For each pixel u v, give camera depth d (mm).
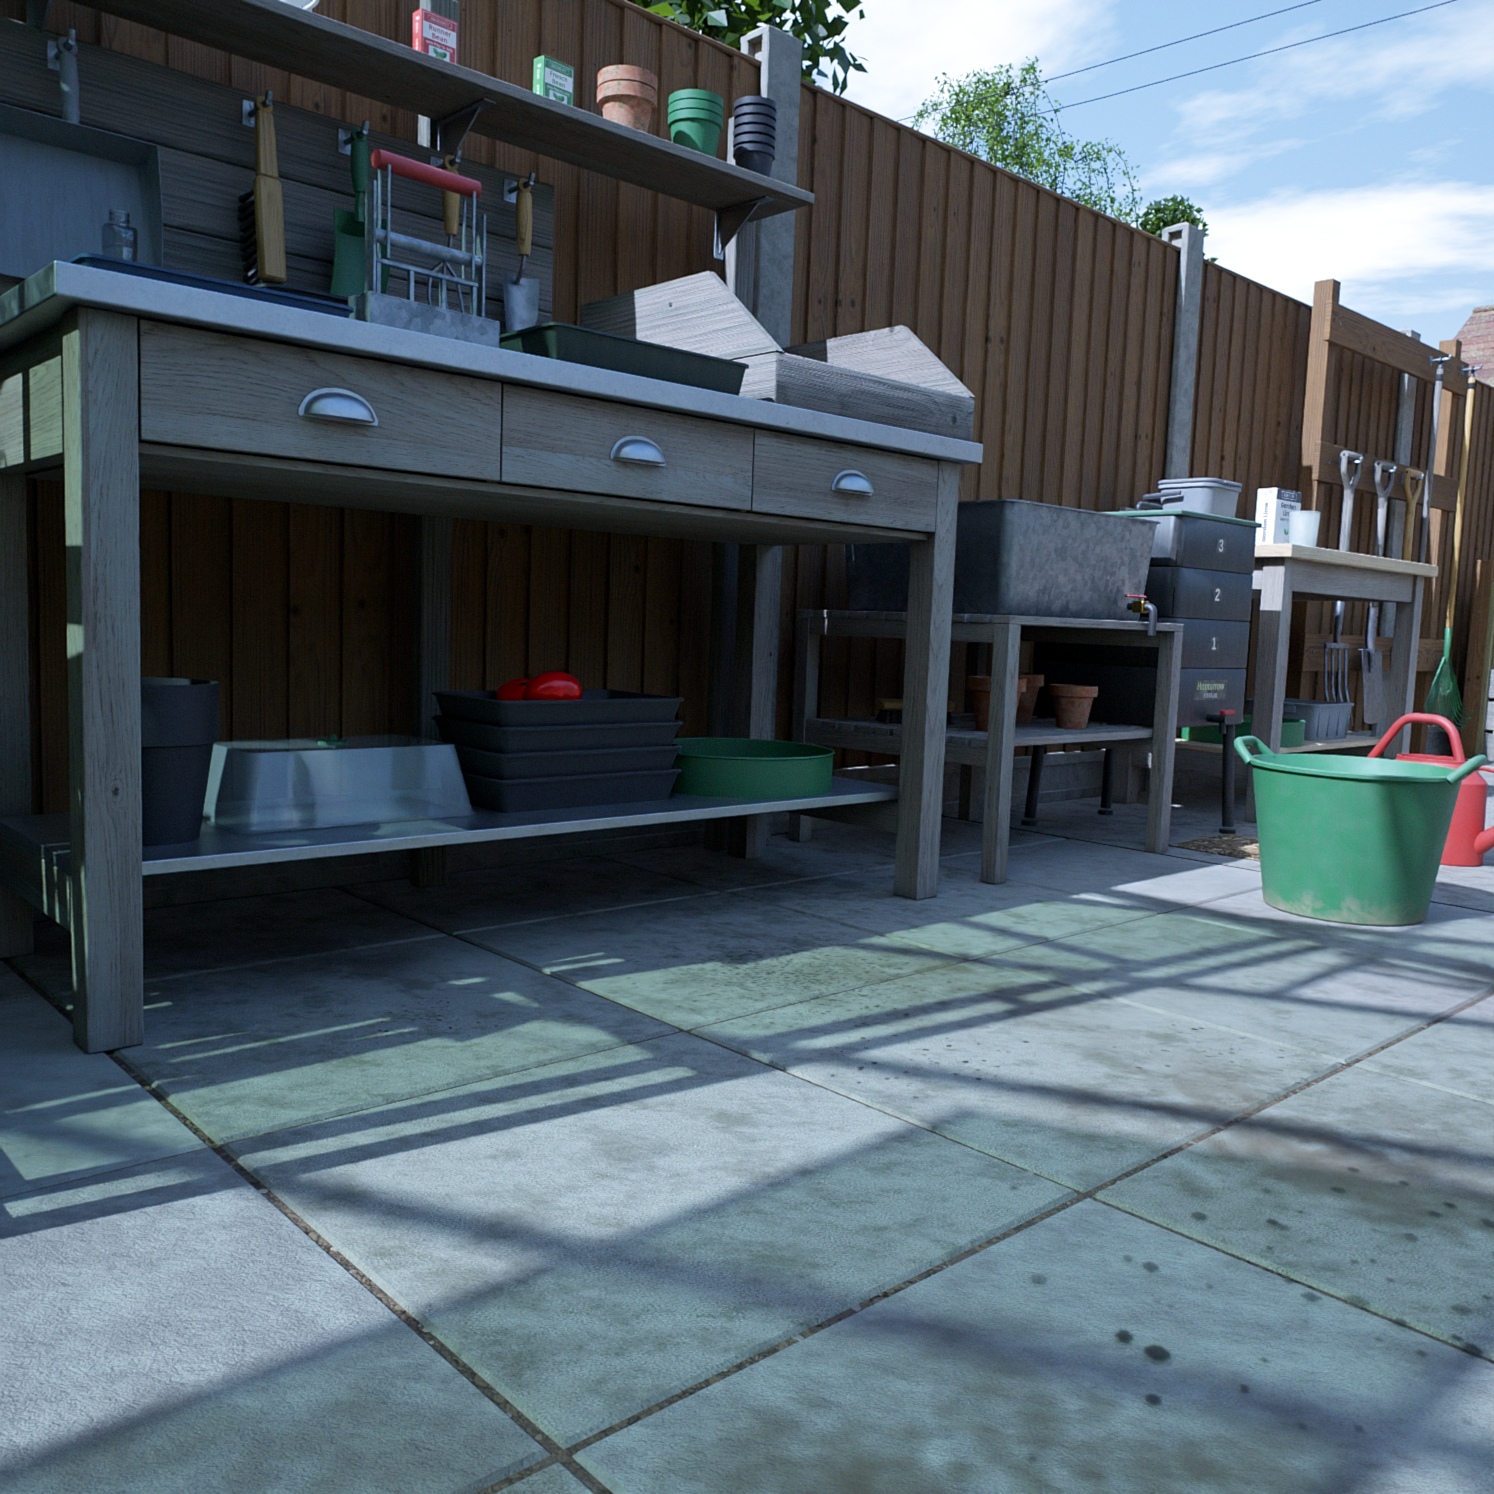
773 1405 864
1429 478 5262
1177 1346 956
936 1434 840
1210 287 4333
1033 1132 1353
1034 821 3481
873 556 2949
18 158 1811
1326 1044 1688
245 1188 1153
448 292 2303
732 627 2888
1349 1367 937
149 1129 1274
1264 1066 1590
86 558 1421
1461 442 6018
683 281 2226
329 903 2270
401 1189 1164
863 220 3187
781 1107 1395
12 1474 768
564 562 2686
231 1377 872
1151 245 4058
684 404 1931
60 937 1976
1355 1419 874
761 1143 1297
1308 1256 1103
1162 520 3151
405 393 1657
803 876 2671
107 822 1462
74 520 1430
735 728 2842
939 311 3416
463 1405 851
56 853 1585
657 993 1802
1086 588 2893
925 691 2437
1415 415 5599
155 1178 1166
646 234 2745
